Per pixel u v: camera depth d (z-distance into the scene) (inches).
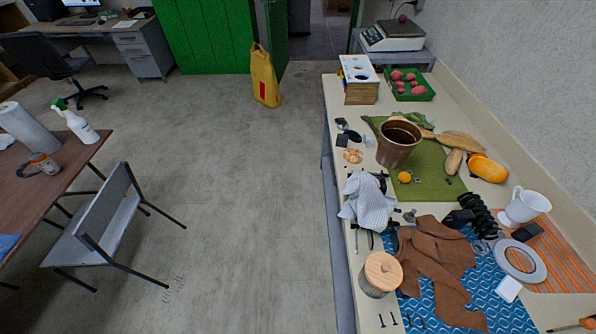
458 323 23.23
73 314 55.39
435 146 41.43
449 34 54.07
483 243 28.62
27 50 92.29
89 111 113.41
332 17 207.52
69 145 52.99
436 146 41.43
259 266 62.15
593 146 27.73
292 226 69.90
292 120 105.57
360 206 28.88
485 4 43.60
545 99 33.09
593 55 27.67
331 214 64.99
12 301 57.51
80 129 50.18
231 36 121.18
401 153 34.53
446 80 54.14
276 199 76.60
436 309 24.31
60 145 52.54
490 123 41.76
